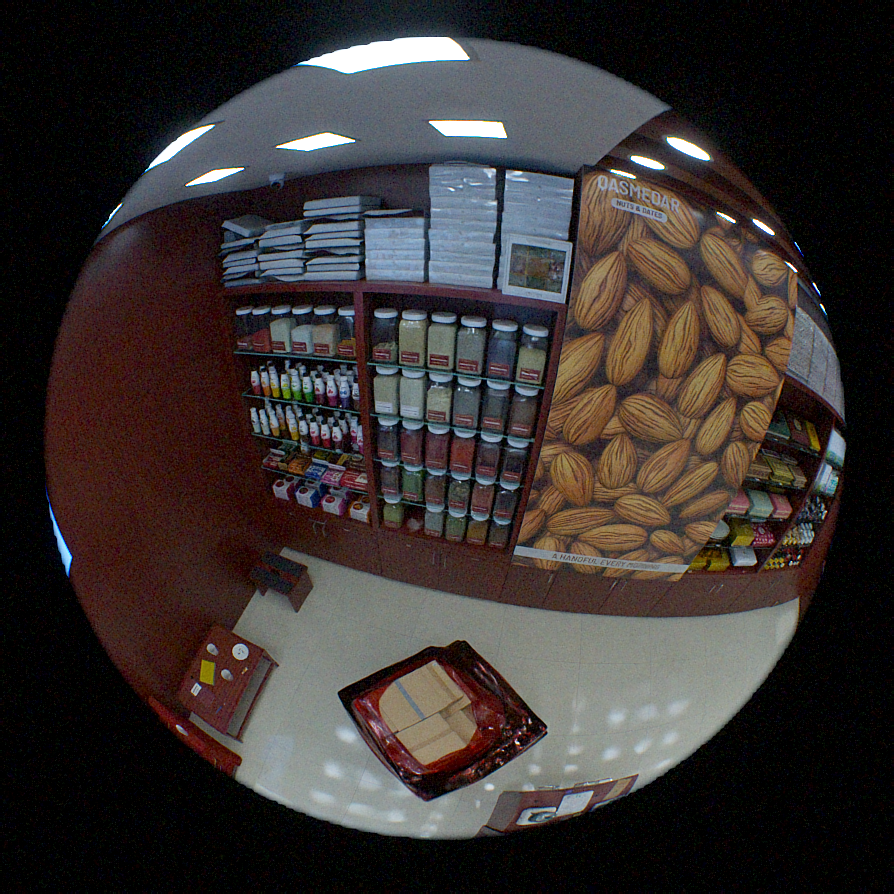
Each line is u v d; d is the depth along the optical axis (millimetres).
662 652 2109
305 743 1525
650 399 1462
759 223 599
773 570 1872
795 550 1868
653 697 1779
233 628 2172
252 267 1617
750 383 1254
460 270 1481
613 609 2385
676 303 1203
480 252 1415
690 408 1424
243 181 1249
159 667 1249
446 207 1327
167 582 1528
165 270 1239
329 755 1483
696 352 1282
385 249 1490
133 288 1059
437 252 1454
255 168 1018
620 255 1174
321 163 1241
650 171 874
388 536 2415
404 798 1247
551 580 2313
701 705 1532
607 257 1195
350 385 1962
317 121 587
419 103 533
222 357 1888
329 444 2146
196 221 1308
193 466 1776
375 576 2785
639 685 1904
